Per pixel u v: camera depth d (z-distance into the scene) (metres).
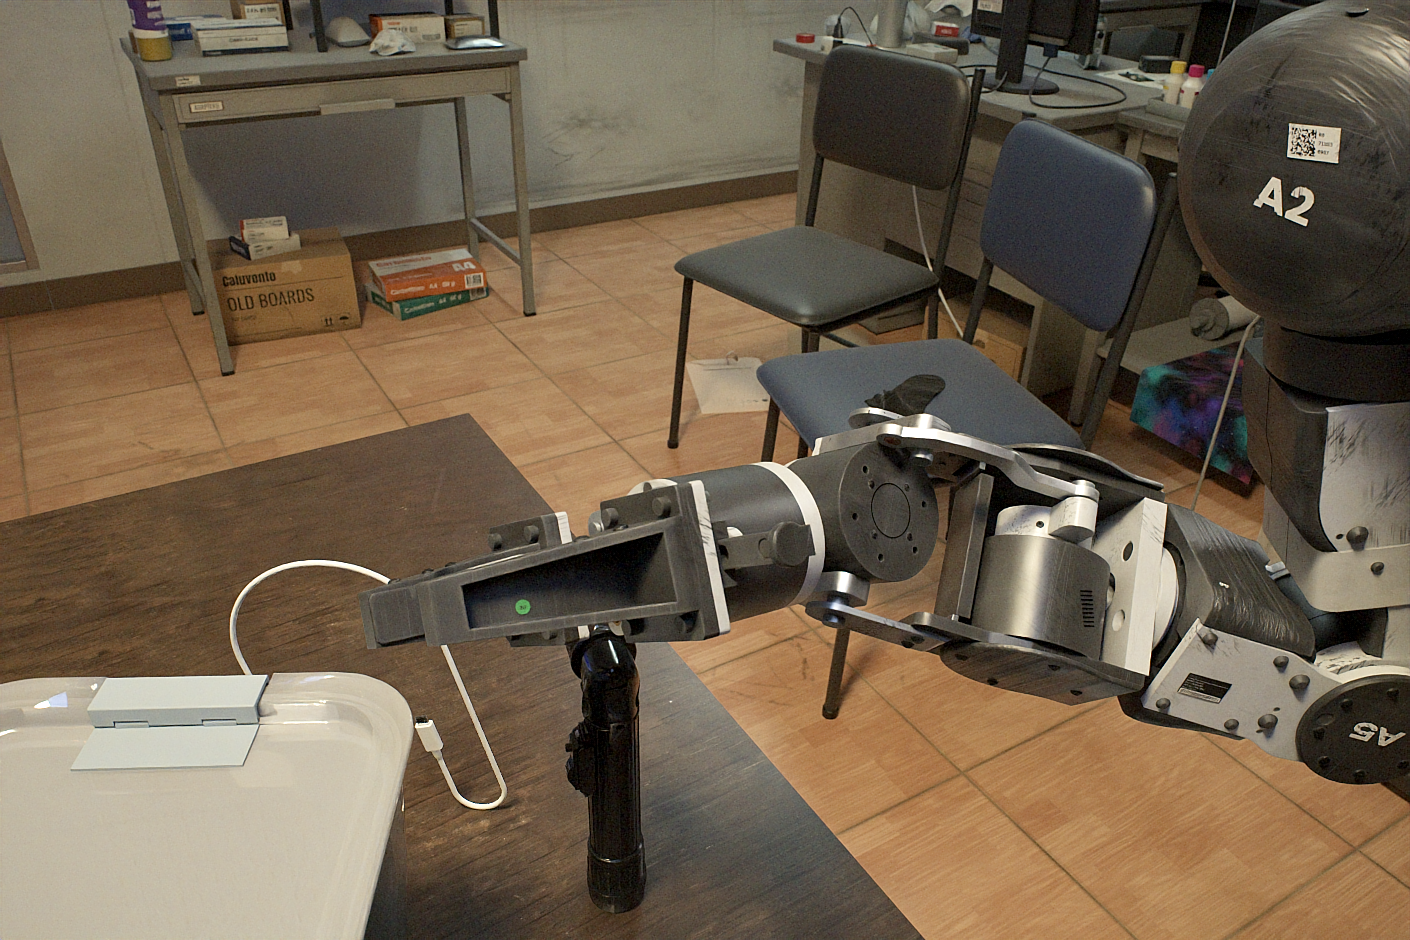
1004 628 0.417
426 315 3.182
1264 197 0.342
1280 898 1.500
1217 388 2.386
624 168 3.907
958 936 1.436
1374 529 0.391
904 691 1.842
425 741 0.534
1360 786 1.681
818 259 2.261
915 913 1.465
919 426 0.422
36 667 0.645
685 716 0.622
